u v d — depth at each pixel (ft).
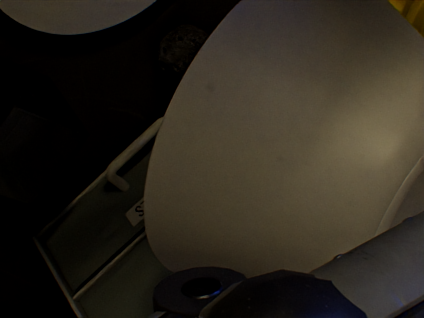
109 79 2.698
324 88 1.493
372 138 1.467
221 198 1.537
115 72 2.693
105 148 2.867
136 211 2.779
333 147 1.472
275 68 1.506
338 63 1.511
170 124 1.534
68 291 2.782
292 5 1.553
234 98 1.506
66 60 2.574
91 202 2.943
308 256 1.521
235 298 0.567
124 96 2.771
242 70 1.510
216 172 1.525
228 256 1.602
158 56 2.671
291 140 1.485
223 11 2.758
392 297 0.571
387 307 0.567
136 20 2.611
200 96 1.517
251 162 1.503
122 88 2.746
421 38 1.645
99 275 2.748
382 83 1.504
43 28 2.394
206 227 1.578
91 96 2.704
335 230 1.482
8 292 3.058
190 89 1.521
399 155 1.461
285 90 1.496
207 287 0.796
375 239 0.624
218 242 1.588
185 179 1.549
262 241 1.543
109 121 2.804
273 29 1.528
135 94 2.788
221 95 1.510
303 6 1.556
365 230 1.473
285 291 0.557
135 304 2.928
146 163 2.959
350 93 1.491
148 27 2.650
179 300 0.782
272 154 1.492
